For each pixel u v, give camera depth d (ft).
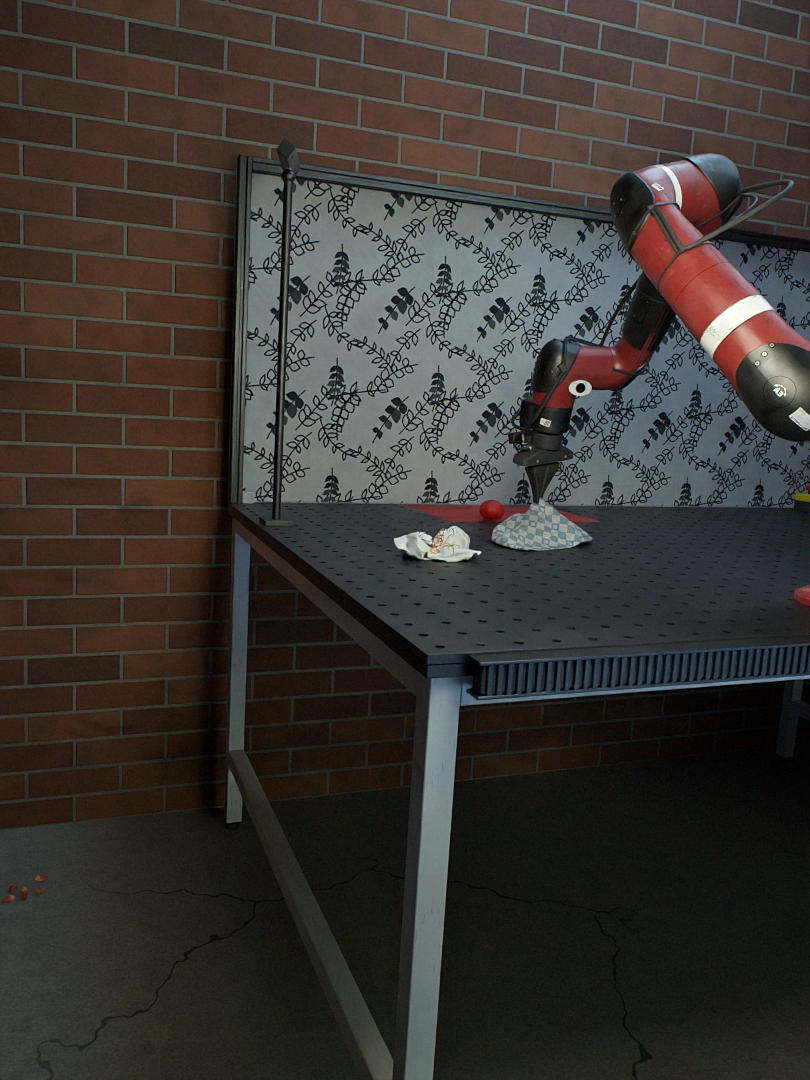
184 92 6.798
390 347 7.413
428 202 7.323
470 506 7.763
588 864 7.219
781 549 6.257
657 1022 5.394
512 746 8.806
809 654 3.731
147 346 7.006
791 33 8.568
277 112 7.055
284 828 7.531
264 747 7.900
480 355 7.709
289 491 7.313
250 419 7.104
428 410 7.624
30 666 7.097
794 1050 5.219
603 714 9.127
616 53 7.974
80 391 6.890
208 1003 5.341
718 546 6.233
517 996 5.560
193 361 7.146
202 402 7.223
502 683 3.225
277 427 5.976
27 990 5.364
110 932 5.975
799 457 9.139
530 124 7.803
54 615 7.097
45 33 6.416
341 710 8.100
